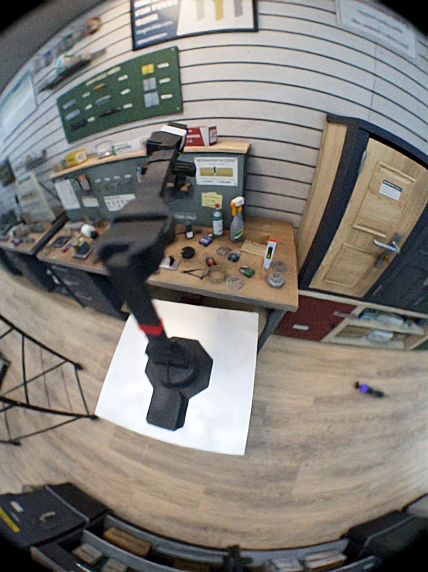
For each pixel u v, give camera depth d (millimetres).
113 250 221
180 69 467
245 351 556
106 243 212
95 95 553
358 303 842
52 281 1724
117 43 295
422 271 528
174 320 634
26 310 1677
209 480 790
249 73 447
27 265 1353
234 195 808
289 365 1307
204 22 229
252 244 891
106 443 920
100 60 369
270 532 427
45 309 1691
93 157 924
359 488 510
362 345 1244
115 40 274
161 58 405
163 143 290
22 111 503
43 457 682
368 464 636
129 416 428
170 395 431
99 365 1331
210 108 628
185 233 919
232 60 404
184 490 733
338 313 973
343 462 725
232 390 482
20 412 896
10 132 628
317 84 397
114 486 687
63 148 859
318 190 739
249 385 488
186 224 876
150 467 839
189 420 429
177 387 473
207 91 557
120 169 801
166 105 625
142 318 291
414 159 344
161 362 429
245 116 630
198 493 719
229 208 871
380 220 481
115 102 605
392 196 395
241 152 628
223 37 302
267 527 468
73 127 711
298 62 337
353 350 1309
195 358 478
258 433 1003
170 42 334
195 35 299
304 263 853
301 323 1162
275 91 492
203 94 572
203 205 891
